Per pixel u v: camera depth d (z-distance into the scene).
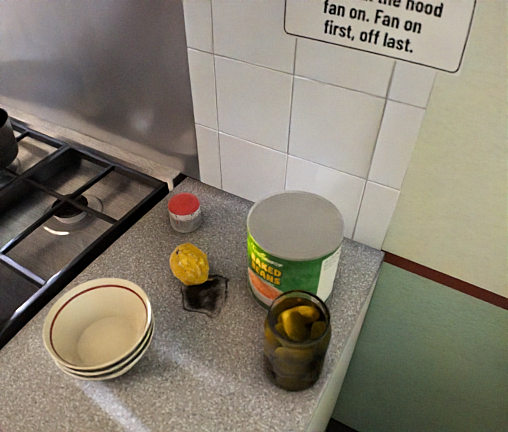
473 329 0.834
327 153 0.742
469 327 0.837
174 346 0.671
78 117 1.053
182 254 0.717
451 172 0.658
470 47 0.535
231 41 0.701
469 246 0.723
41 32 0.927
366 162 0.715
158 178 0.983
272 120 0.758
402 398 1.109
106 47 0.857
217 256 0.806
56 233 0.886
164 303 0.728
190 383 0.628
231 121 0.807
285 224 0.660
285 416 0.596
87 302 0.650
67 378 0.627
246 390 0.622
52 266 0.823
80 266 0.791
